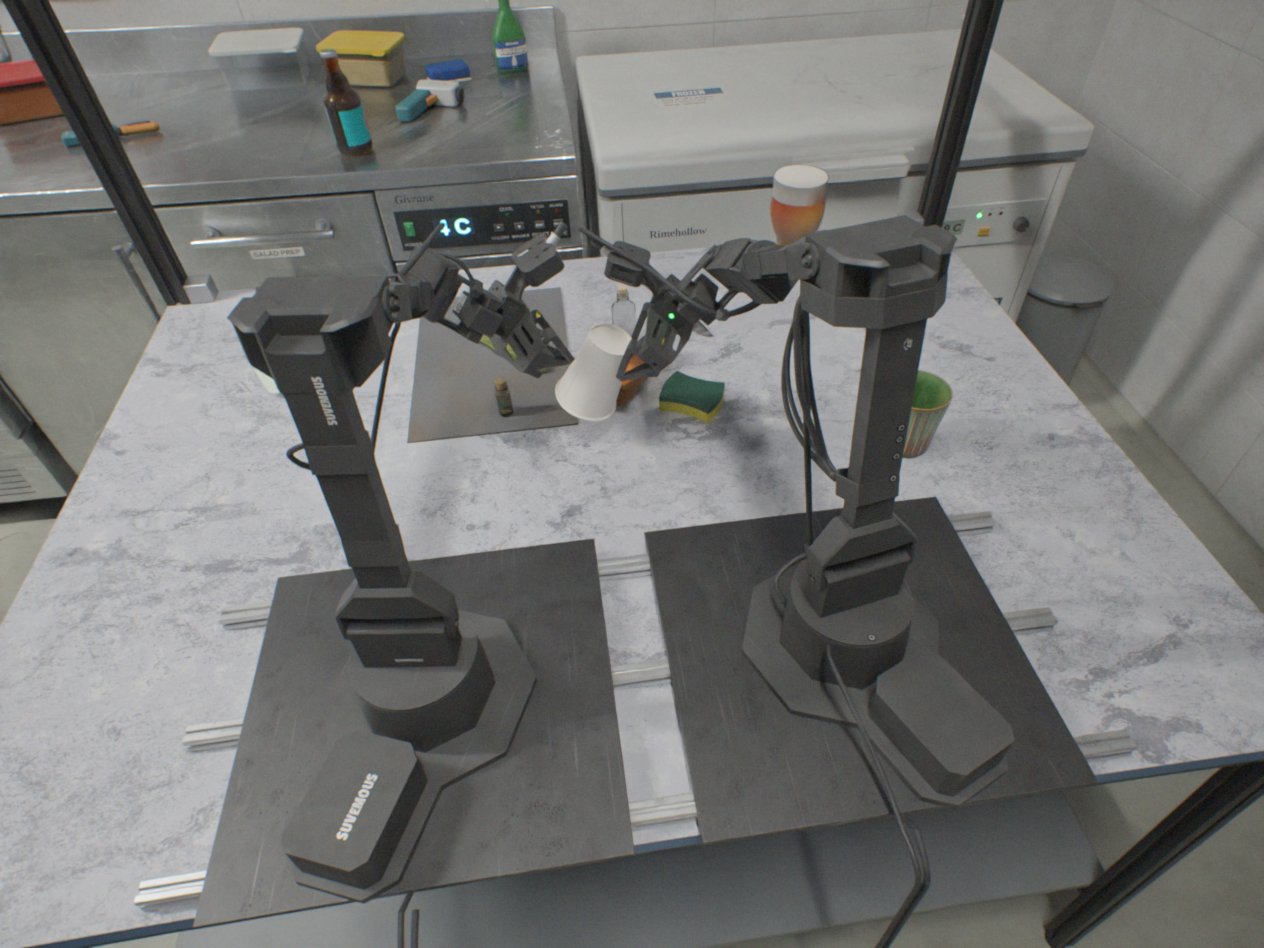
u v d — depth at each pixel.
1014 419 1.151
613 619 0.919
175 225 1.635
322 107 1.851
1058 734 0.781
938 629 0.869
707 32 2.150
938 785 0.725
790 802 0.738
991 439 1.122
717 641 0.864
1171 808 1.533
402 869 0.696
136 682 0.875
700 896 1.224
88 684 0.875
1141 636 0.889
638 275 0.922
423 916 1.214
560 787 0.753
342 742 0.733
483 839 0.721
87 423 1.948
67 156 1.674
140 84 1.974
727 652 0.854
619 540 1.004
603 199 1.648
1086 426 1.137
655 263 1.487
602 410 1.081
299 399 0.553
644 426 1.159
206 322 1.376
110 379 1.870
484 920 1.208
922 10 2.184
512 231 1.732
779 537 0.967
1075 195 2.486
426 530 1.024
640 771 0.790
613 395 1.072
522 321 0.930
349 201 1.644
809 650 0.796
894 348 0.610
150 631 0.923
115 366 1.847
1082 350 2.279
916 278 0.579
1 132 1.769
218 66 2.043
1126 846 1.485
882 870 1.245
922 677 0.767
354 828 0.677
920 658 0.782
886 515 0.724
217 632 0.919
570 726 0.797
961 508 1.030
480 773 0.765
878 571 0.758
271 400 1.220
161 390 1.243
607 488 1.070
